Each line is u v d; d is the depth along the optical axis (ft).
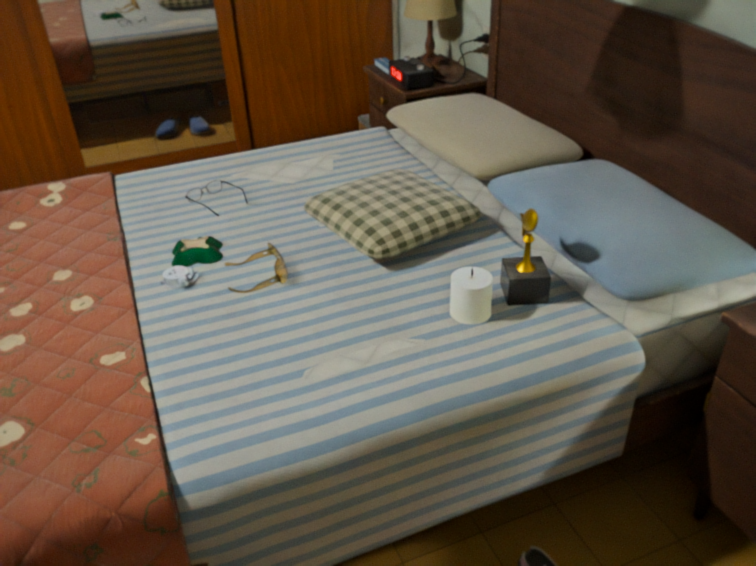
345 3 10.360
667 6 5.670
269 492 3.753
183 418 4.050
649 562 4.939
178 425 4.002
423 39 10.097
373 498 4.133
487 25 8.355
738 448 4.478
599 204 5.286
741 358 4.274
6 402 4.206
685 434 5.960
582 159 6.965
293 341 4.638
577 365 4.324
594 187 5.550
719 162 5.348
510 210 5.686
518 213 5.531
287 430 3.879
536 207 5.407
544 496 5.470
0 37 8.890
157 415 4.080
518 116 7.075
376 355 4.476
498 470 4.466
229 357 4.522
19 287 5.319
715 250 4.776
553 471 4.718
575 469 4.809
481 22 8.469
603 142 6.595
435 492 4.335
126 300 5.112
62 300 5.139
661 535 5.123
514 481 4.596
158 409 4.129
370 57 10.935
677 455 5.765
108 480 3.618
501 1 7.653
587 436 4.659
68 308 5.045
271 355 4.522
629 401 4.641
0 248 5.857
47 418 4.073
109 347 4.629
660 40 5.615
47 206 6.499
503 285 4.976
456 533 5.214
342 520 4.120
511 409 4.180
